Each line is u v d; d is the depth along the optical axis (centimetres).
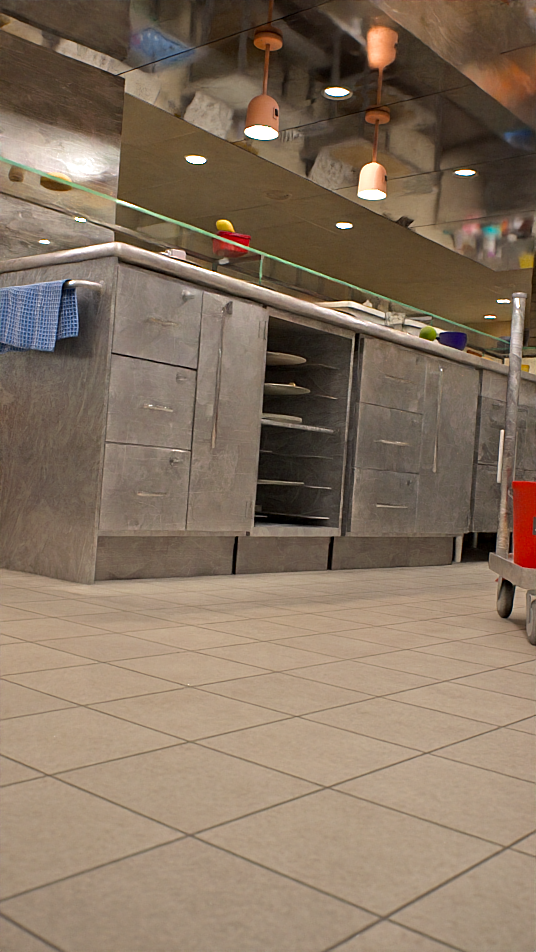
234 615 211.2
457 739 117.9
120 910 65.5
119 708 121.1
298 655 167.7
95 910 65.2
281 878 72.7
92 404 250.3
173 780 94.1
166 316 263.5
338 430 337.0
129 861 73.8
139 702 125.0
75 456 253.8
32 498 265.3
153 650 162.5
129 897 67.6
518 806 93.8
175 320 266.3
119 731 110.4
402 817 88.2
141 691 131.4
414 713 130.1
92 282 248.1
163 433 264.9
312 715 124.8
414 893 71.7
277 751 106.9
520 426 440.9
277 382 359.1
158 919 64.5
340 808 89.5
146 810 85.2
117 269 249.4
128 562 266.6
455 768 105.3
